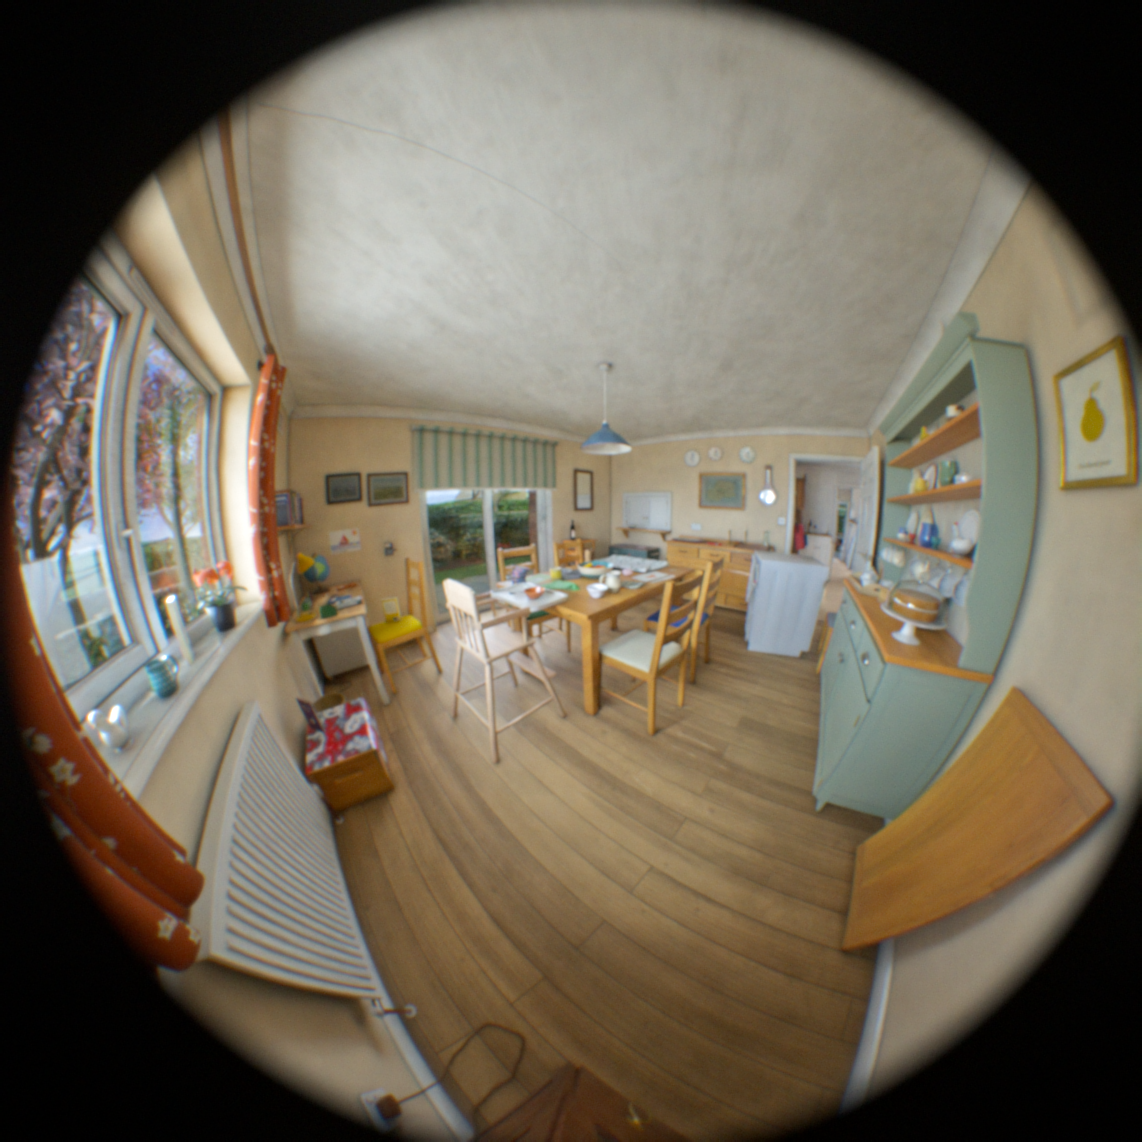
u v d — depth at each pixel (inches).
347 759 30.05
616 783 43.92
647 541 171.53
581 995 9.24
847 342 33.57
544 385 81.13
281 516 38.01
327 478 66.75
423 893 19.40
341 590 69.20
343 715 39.54
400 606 96.23
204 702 9.94
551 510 148.60
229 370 15.22
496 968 11.59
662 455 152.04
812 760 40.35
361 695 61.55
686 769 45.75
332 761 28.45
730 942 13.53
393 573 92.55
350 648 69.91
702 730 56.14
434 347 48.42
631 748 52.83
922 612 20.91
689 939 15.26
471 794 39.35
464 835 30.83
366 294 24.34
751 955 10.96
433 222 15.43
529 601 59.03
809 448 97.67
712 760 47.00
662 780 43.80
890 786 20.43
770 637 86.10
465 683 74.90
